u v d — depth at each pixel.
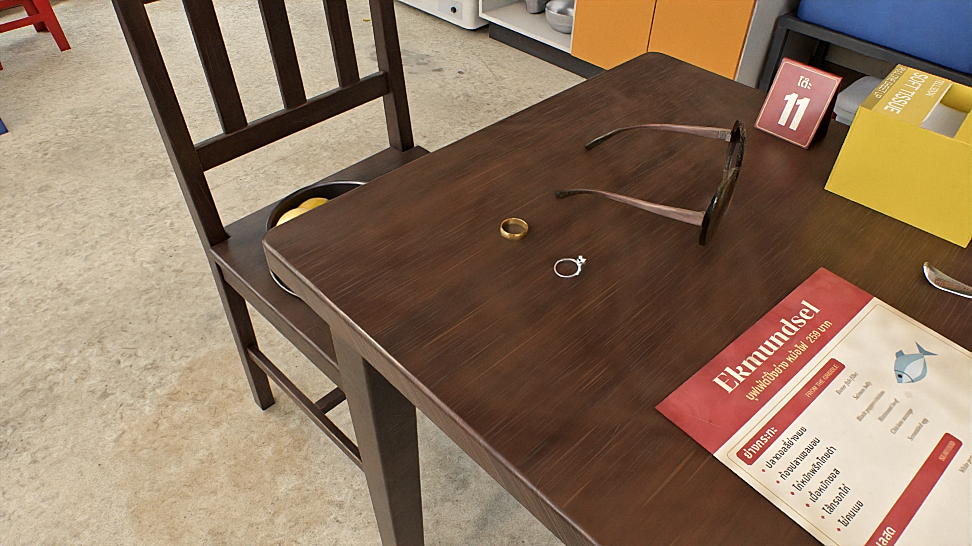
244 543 1.085
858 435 0.390
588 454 0.378
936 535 0.341
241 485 1.165
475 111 2.225
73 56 2.518
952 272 0.506
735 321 0.461
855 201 0.575
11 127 2.100
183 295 1.527
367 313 0.459
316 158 1.983
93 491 1.146
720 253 0.517
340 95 1.053
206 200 0.941
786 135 0.651
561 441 0.384
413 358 0.429
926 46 1.664
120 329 1.441
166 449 1.216
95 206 1.781
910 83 0.570
